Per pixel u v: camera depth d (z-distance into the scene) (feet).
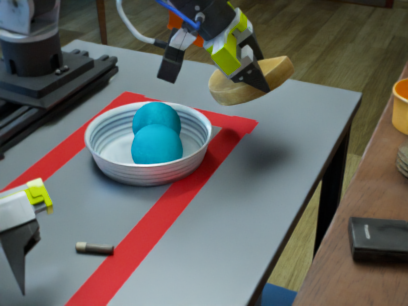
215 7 2.488
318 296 1.751
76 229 2.361
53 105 3.023
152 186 2.606
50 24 3.151
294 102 3.272
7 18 3.050
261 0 12.279
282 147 2.876
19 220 1.863
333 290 1.771
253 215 2.433
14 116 2.940
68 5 12.046
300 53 9.935
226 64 2.387
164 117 2.715
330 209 3.693
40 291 2.077
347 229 1.986
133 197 2.539
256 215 2.433
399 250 1.830
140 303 2.029
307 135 2.972
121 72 3.609
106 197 2.539
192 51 10.019
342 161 3.486
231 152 2.840
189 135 2.923
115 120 2.905
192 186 2.604
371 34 10.654
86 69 3.327
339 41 10.377
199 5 2.485
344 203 2.130
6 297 2.054
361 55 9.857
